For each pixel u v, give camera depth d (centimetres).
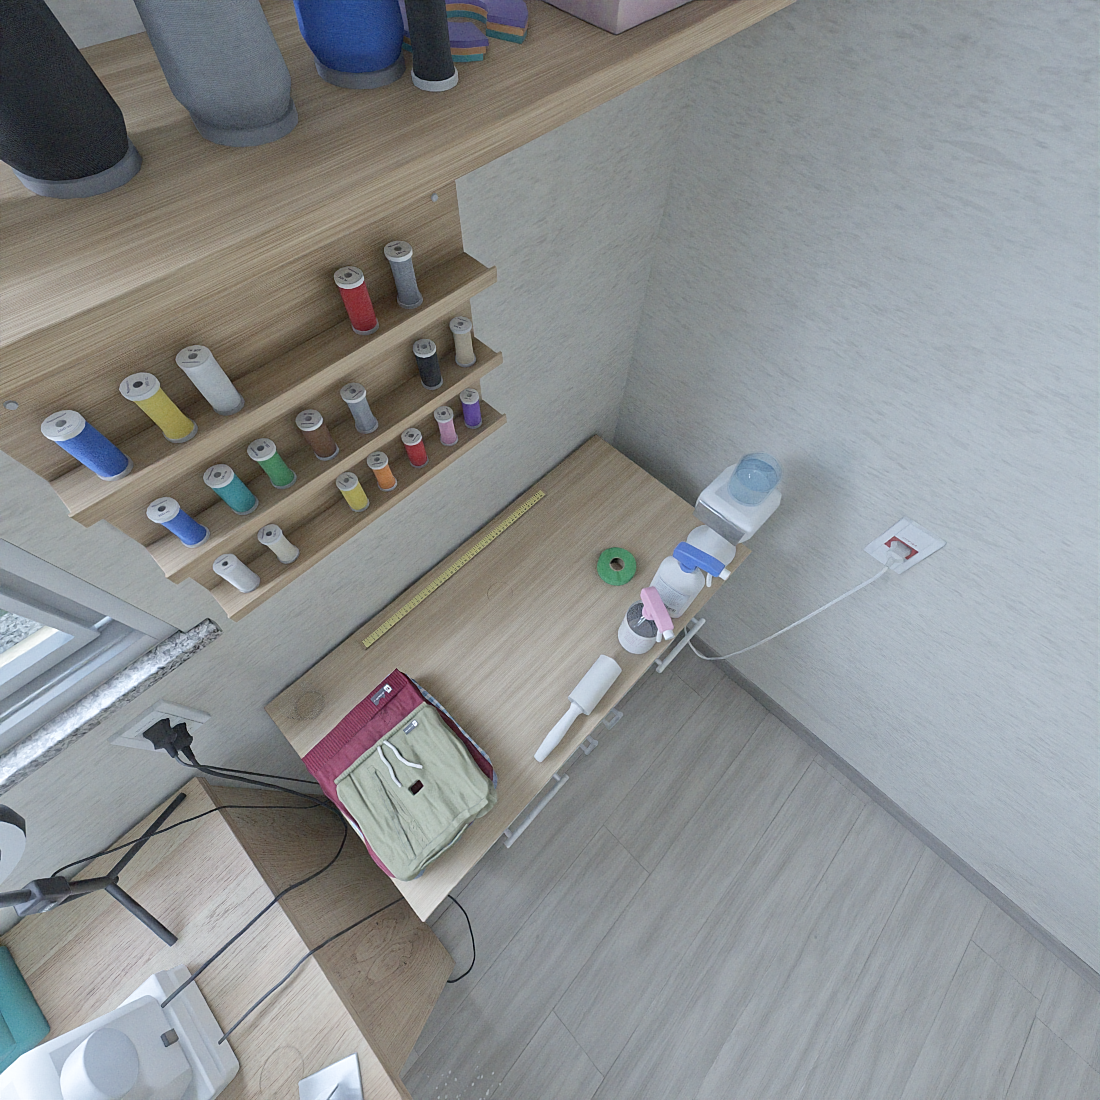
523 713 93.2
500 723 92.3
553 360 90.6
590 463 119.7
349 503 68.8
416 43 28.8
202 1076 68.1
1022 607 86.0
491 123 28.9
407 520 89.3
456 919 144.4
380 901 124.6
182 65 24.2
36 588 56.7
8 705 60.8
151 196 24.8
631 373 116.3
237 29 23.8
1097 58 47.9
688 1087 130.4
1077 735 94.6
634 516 113.2
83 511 41.7
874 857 154.1
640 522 112.6
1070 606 80.4
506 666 97.1
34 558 49.3
